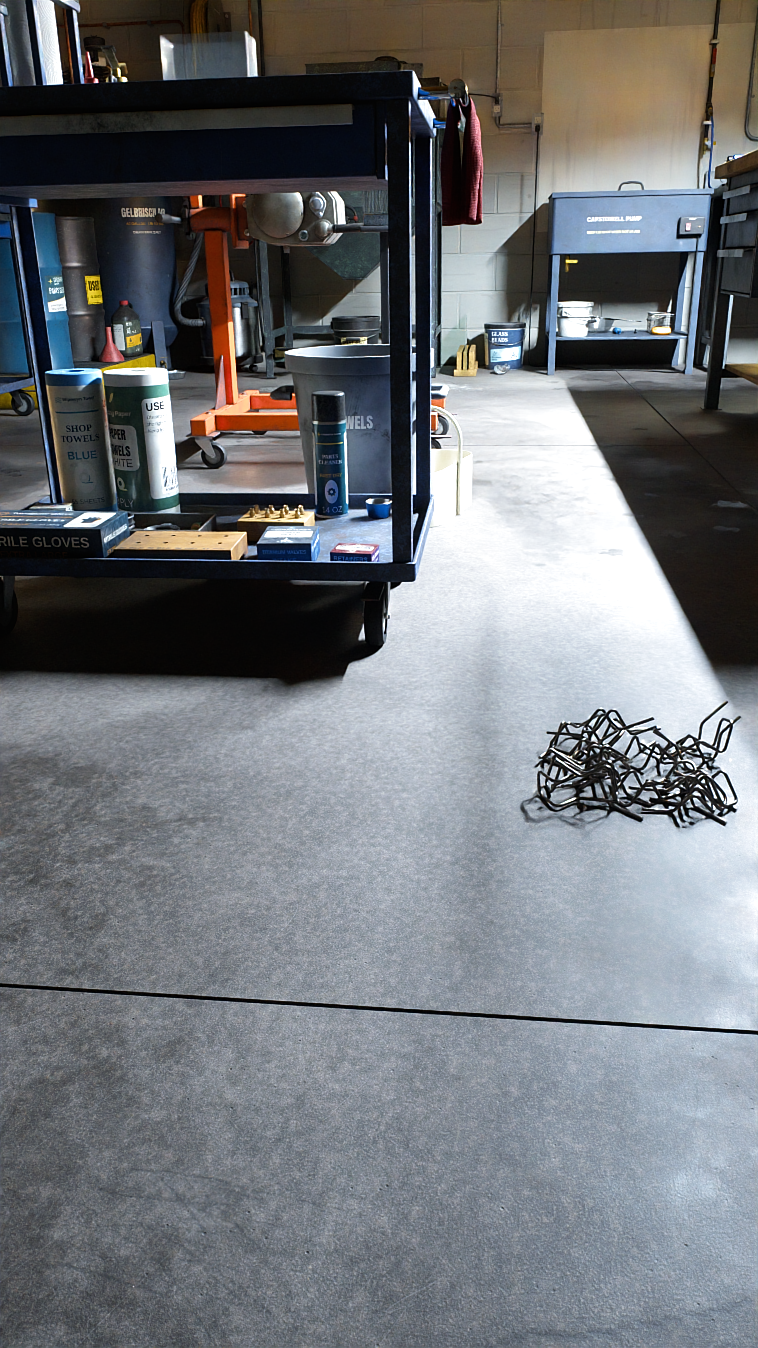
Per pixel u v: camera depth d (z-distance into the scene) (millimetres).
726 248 3887
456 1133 745
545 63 5369
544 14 5289
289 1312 621
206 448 3123
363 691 1510
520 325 5629
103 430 1963
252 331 5755
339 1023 855
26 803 1214
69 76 5213
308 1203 692
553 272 5234
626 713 1420
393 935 964
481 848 1103
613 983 895
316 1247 661
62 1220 684
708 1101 769
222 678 1567
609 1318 614
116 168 1413
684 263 5565
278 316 6017
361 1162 723
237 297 5677
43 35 1684
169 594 1968
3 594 1742
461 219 1580
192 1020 861
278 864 1081
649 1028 842
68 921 995
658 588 1946
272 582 2029
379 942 955
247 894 1031
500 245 5734
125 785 1251
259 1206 691
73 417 1919
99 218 5307
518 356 5699
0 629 1729
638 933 960
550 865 1070
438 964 924
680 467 3037
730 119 5372
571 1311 618
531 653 1641
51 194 1738
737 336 5776
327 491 1958
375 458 2080
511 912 995
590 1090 781
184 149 1394
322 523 1941
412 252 5799
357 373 1986
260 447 3499
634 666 1581
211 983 905
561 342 5895
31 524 1673
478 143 1563
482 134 5536
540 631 1736
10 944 963
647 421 3879
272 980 907
